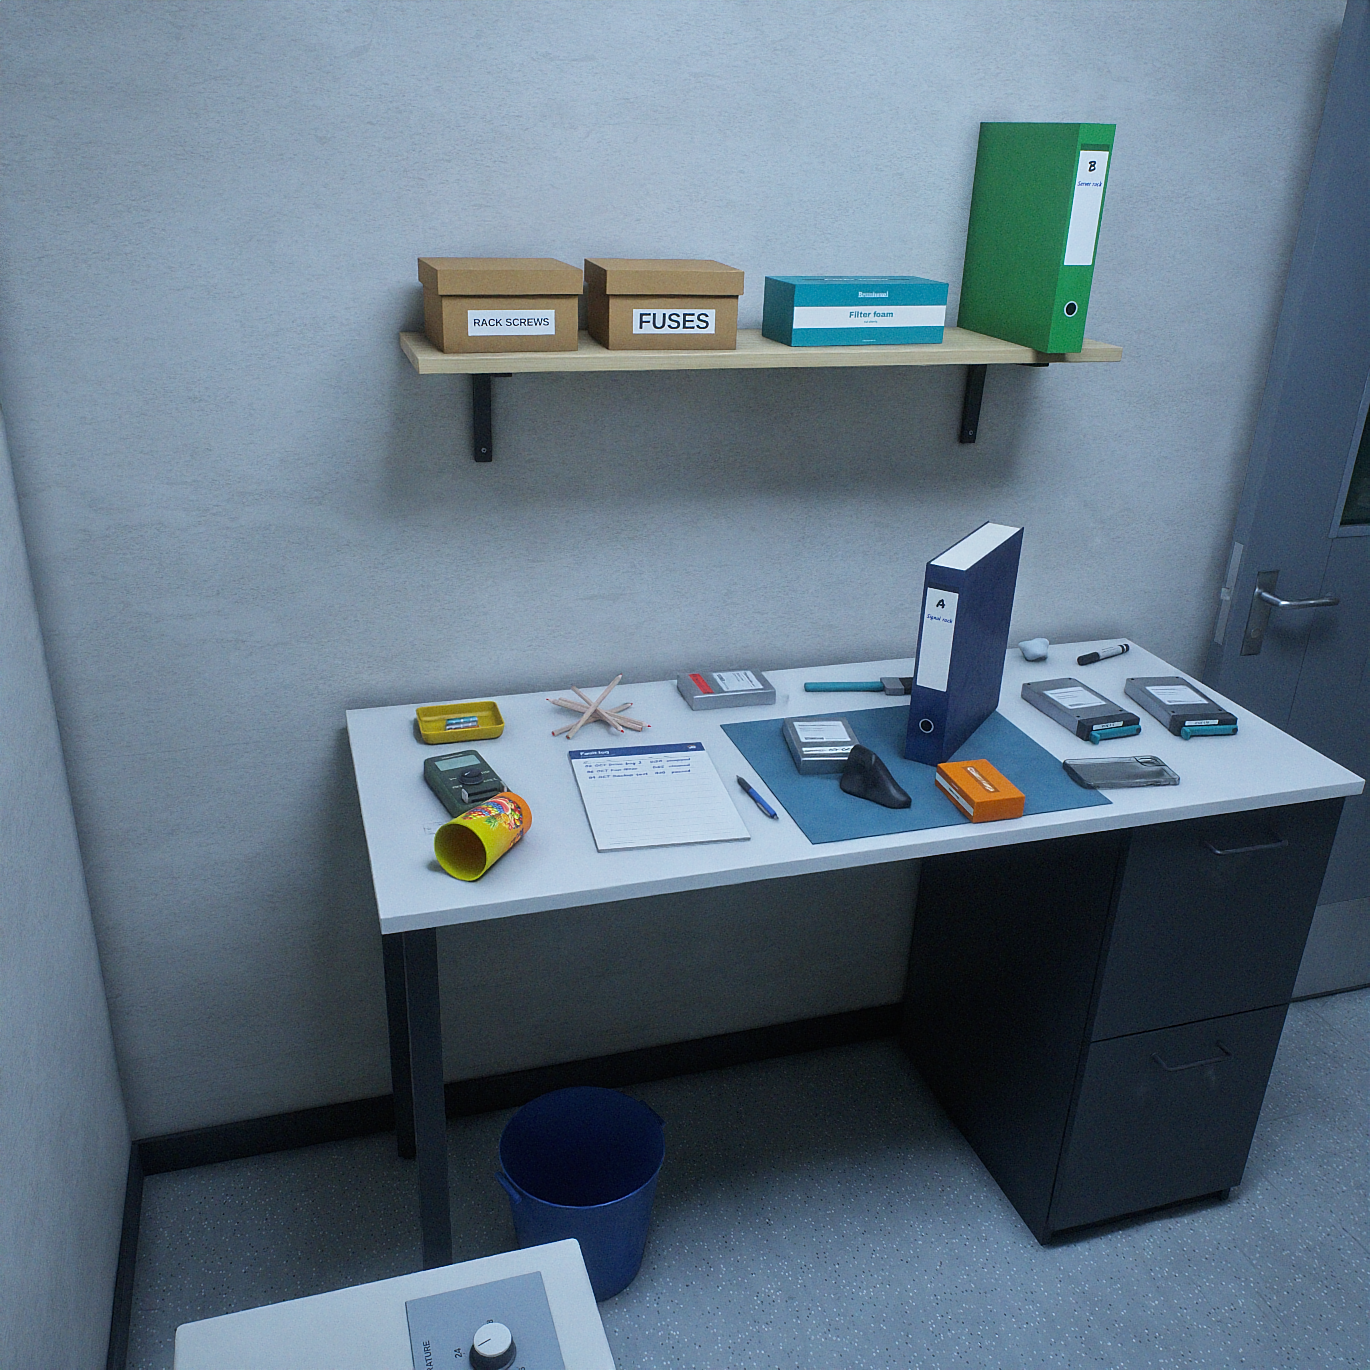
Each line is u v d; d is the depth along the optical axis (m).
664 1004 2.544
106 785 2.025
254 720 2.057
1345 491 2.366
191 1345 1.150
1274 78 2.163
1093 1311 2.121
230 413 1.865
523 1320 1.183
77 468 1.831
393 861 1.655
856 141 1.988
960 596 1.840
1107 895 1.962
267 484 1.920
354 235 1.822
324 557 1.989
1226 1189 2.346
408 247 1.850
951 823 1.794
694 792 1.845
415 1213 2.262
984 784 1.831
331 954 2.269
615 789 1.845
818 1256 2.206
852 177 2.009
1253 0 2.097
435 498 2.006
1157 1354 2.050
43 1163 1.601
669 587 2.190
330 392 1.896
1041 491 2.344
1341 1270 2.217
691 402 2.072
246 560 1.954
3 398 1.767
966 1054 2.444
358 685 2.088
